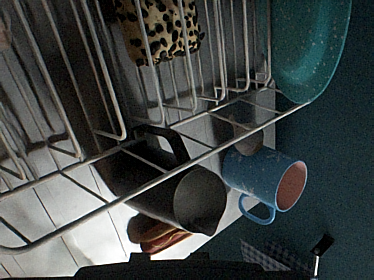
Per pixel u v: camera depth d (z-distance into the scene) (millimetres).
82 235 427
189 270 112
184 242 595
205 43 464
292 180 638
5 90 306
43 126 342
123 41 373
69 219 404
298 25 395
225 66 479
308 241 853
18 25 295
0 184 332
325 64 405
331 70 405
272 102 643
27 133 333
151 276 106
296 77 445
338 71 568
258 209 901
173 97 456
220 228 668
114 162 423
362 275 805
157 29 331
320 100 617
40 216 375
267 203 582
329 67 404
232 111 560
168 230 508
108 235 459
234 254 1105
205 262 119
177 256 594
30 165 326
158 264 112
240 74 543
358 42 525
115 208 449
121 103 398
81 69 350
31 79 318
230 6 448
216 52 486
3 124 313
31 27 302
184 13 343
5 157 326
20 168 265
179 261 117
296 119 671
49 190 372
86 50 327
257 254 899
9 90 308
